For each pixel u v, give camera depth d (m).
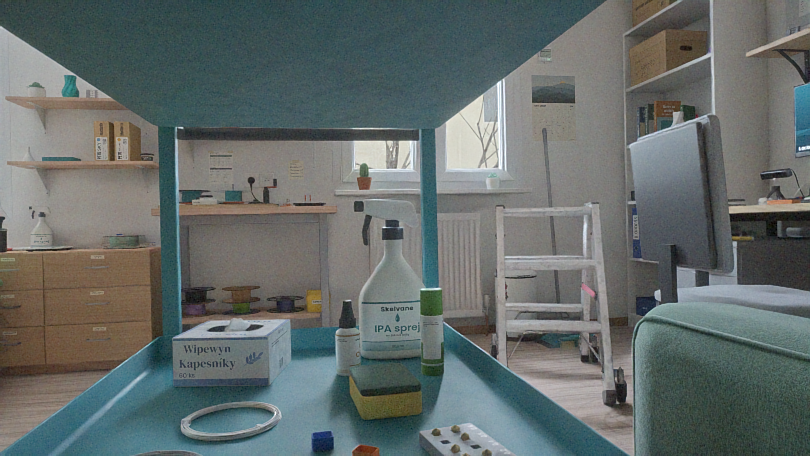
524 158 3.417
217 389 0.663
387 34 0.443
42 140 2.949
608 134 3.514
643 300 3.358
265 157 3.148
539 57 3.407
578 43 3.478
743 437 0.477
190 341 0.676
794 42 2.419
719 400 0.503
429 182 0.899
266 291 3.150
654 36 3.188
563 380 2.346
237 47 0.467
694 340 0.549
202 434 0.507
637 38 3.485
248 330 0.775
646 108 3.358
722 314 0.554
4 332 2.589
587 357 2.621
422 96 0.663
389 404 0.551
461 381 0.674
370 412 0.546
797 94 2.430
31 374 2.633
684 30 3.111
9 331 2.593
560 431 0.474
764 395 0.453
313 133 0.935
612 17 3.518
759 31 2.753
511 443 0.483
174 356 0.677
